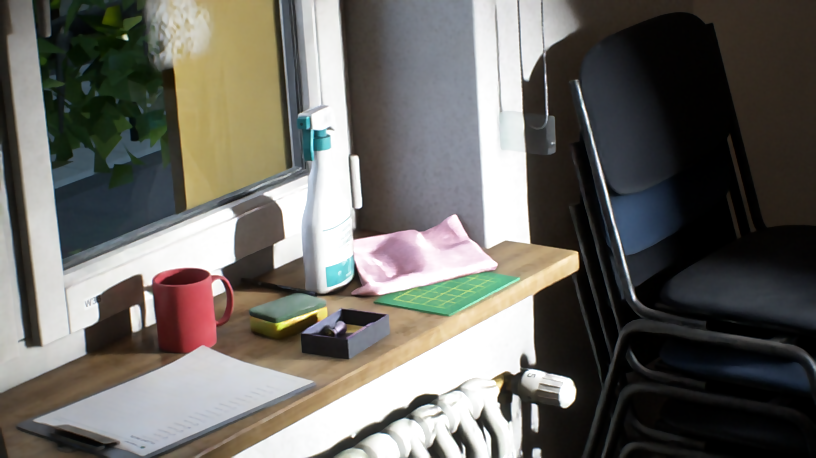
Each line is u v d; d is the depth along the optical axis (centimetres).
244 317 324.6
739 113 391.9
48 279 303.6
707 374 346.2
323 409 320.3
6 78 293.7
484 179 345.9
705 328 343.5
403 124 351.9
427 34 344.3
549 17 354.8
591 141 346.4
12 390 302.3
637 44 359.0
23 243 300.7
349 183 354.8
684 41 369.4
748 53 387.6
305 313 317.0
